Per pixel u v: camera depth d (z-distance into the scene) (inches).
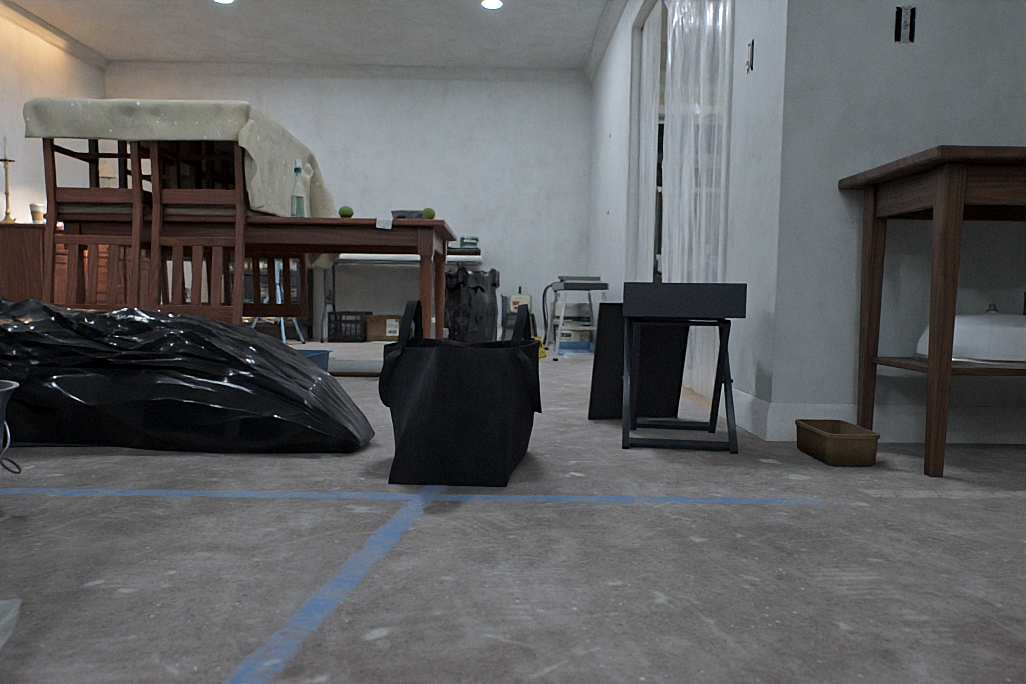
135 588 39.72
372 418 95.41
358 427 75.82
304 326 252.54
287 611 37.16
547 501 57.84
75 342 74.86
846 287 83.83
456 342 80.30
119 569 42.40
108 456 71.34
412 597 39.15
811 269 83.65
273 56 247.15
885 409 84.55
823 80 82.16
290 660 32.21
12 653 32.44
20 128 213.30
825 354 84.36
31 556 44.27
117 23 218.79
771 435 84.40
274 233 134.31
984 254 83.73
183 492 58.78
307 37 228.32
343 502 56.78
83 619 35.89
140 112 126.14
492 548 46.91
